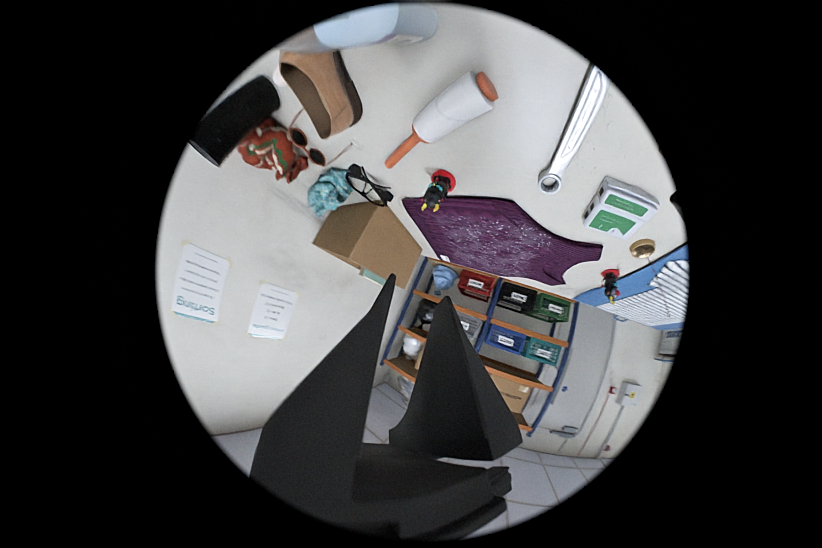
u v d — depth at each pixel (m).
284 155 0.221
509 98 0.084
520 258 0.378
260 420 0.321
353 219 0.453
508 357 1.363
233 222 0.266
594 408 0.605
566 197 0.158
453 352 0.058
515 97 0.079
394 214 0.482
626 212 0.080
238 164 0.204
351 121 0.153
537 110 0.080
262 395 0.384
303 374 0.662
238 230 0.292
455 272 1.682
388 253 0.511
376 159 0.266
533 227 0.246
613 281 0.184
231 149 0.083
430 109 0.111
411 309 1.886
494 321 1.189
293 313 0.592
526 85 0.060
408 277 0.664
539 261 0.339
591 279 0.274
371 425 0.891
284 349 0.548
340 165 0.312
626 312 0.236
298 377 0.626
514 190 0.211
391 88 0.111
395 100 0.130
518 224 0.264
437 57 0.062
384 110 0.149
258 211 0.347
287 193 0.432
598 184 0.101
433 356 0.069
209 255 0.199
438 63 0.070
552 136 0.097
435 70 0.079
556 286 0.429
